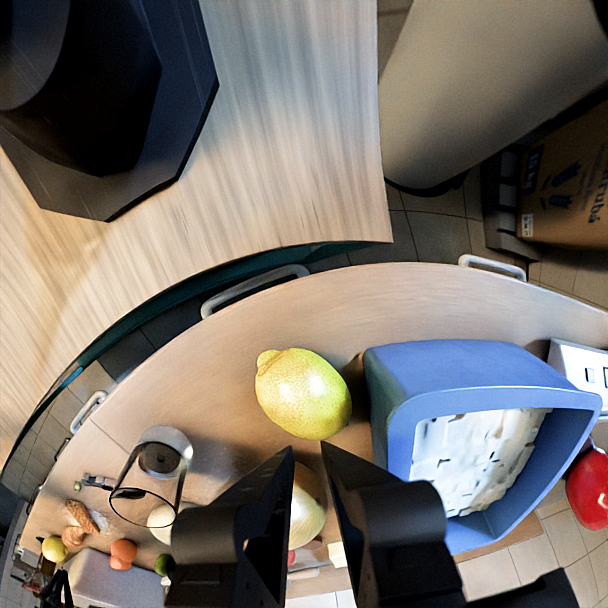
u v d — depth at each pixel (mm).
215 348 158
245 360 174
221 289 537
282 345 166
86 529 356
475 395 89
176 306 547
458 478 235
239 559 52
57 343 102
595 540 392
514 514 256
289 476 104
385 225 76
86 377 647
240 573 52
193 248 88
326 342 167
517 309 92
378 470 72
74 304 73
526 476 210
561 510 514
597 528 159
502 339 135
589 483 158
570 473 204
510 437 169
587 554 400
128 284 95
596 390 87
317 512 253
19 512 1064
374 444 261
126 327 463
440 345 144
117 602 485
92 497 297
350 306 135
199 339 146
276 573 86
